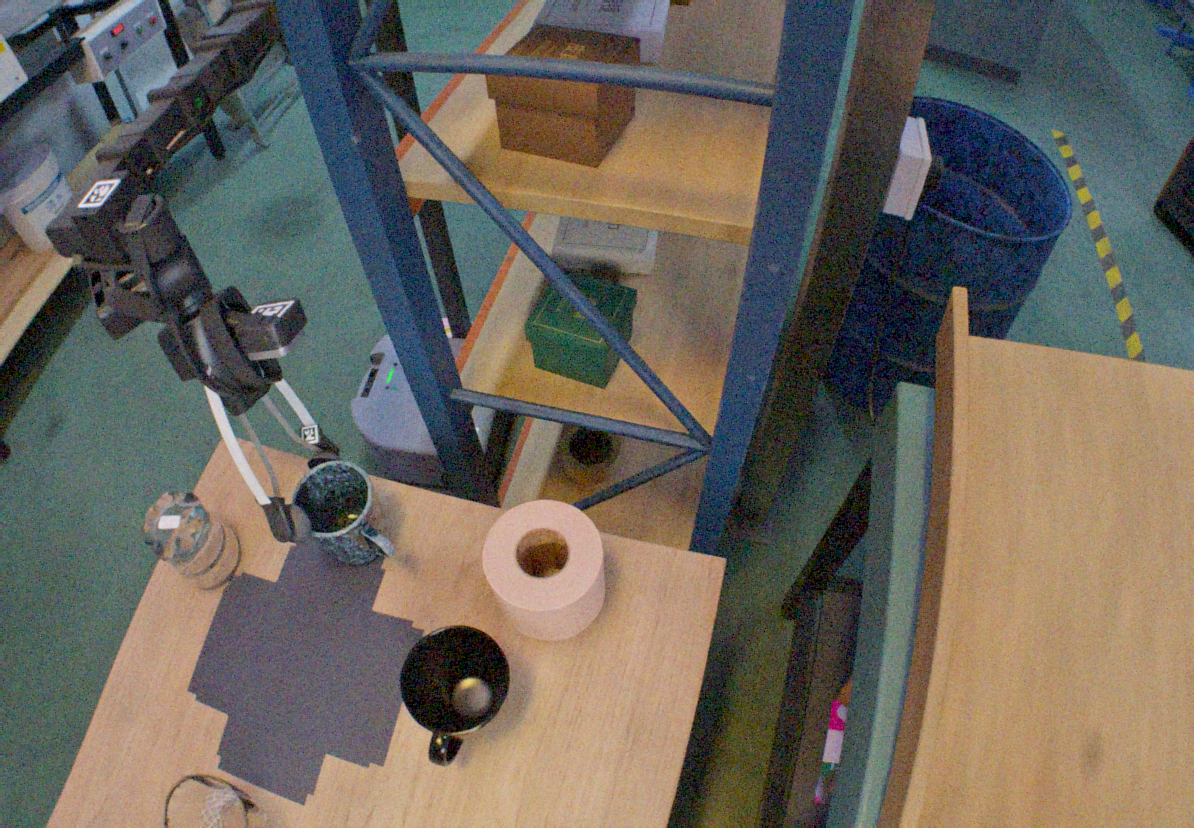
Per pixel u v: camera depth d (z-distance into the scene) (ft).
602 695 2.039
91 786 1.770
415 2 9.665
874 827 1.521
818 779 3.020
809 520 4.532
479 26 8.917
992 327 4.071
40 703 3.713
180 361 1.814
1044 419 1.830
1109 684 1.418
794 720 3.243
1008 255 3.514
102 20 5.036
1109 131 7.587
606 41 1.976
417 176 2.071
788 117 1.381
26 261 5.671
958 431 1.644
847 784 1.739
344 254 6.201
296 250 6.279
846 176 2.280
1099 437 1.751
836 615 3.528
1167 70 9.193
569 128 1.967
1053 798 1.324
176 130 1.809
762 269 1.757
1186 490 1.583
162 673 2.050
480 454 3.331
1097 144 7.340
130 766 1.832
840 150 2.213
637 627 2.165
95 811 1.720
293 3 1.399
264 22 2.101
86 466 4.924
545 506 2.065
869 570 2.217
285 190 6.867
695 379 3.006
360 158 1.786
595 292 2.920
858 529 2.985
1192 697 1.318
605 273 3.392
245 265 6.208
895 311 4.203
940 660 1.397
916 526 2.040
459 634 1.925
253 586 2.259
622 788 1.866
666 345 3.119
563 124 1.963
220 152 7.275
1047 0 6.855
